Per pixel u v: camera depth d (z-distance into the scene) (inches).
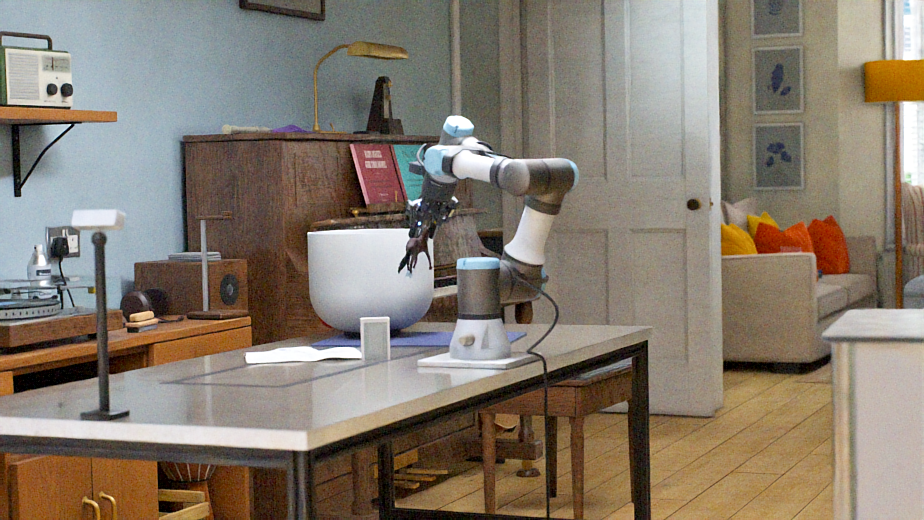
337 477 210.25
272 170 197.17
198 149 200.82
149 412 115.74
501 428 261.64
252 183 198.29
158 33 198.52
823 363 376.10
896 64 424.60
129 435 110.99
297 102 229.80
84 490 153.67
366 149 216.07
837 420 95.74
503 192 315.76
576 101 307.06
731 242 369.57
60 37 181.14
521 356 140.70
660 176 300.73
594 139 305.93
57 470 149.97
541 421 299.19
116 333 164.74
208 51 208.74
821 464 250.64
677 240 300.00
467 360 138.63
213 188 200.34
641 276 303.41
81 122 171.26
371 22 250.82
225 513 183.13
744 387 338.64
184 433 109.26
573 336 161.32
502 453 246.73
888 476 95.23
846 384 95.41
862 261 426.24
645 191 301.57
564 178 140.15
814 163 438.29
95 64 186.99
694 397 299.69
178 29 202.48
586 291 308.33
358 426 111.99
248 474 182.47
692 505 222.62
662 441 274.74
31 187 176.59
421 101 267.38
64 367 167.82
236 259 191.51
